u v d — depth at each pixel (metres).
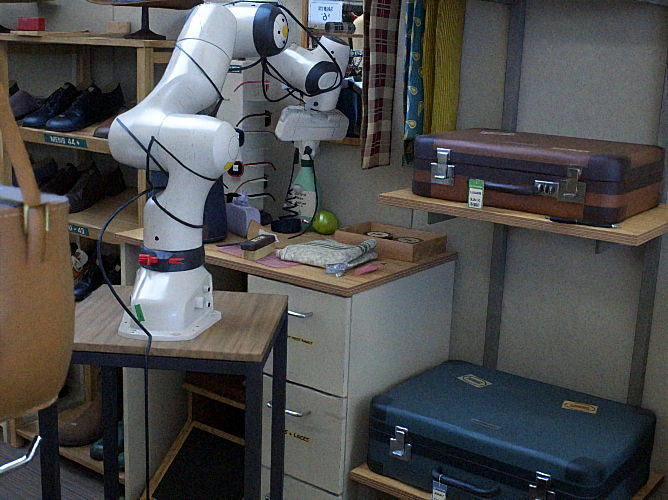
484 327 2.389
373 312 2.109
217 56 1.729
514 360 2.351
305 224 2.559
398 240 2.364
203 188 1.684
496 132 2.096
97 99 2.874
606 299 2.177
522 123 2.233
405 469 2.028
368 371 2.134
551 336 2.279
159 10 2.909
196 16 1.753
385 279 2.117
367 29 2.274
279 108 2.680
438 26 2.126
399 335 2.220
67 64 3.222
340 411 2.079
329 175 2.611
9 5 3.368
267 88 2.588
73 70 3.146
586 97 2.127
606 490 1.826
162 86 1.696
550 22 2.149
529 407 2.057
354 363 2.080
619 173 1.733
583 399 2.115
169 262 1.683
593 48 2.098
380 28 2.251
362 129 2.318
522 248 2.287
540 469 1.826
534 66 2.191
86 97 2.862
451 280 2.387
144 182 2.527
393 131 2.459
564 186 1.781
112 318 1.747
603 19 2.073
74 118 2.815
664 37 2.000
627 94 2.069
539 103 2.199
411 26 2.192
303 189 2.543
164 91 1.694
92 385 3.366
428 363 2.362
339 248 2.222
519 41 2.178
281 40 1.847
